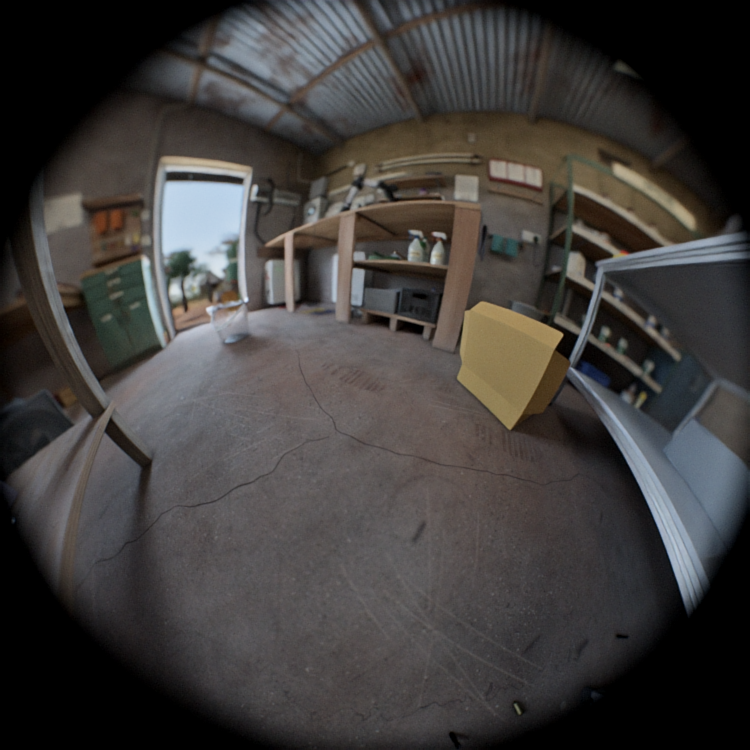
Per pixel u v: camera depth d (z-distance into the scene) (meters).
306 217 1.495
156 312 0.562
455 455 0.349
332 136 0.604
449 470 0.314
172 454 0.182
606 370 0.604
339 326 1.171
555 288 0.761
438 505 0.244
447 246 1.145
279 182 0.965
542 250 0.684
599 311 0.526
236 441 0.301
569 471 0.232
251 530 0.148
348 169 1.029
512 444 0.365
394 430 0.415
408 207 0.664
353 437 0.384
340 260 1.019
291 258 1.249
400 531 0.202
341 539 0.181
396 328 1.174
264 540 0.142
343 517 0.218
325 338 0.939
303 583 0.098
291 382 0.545
